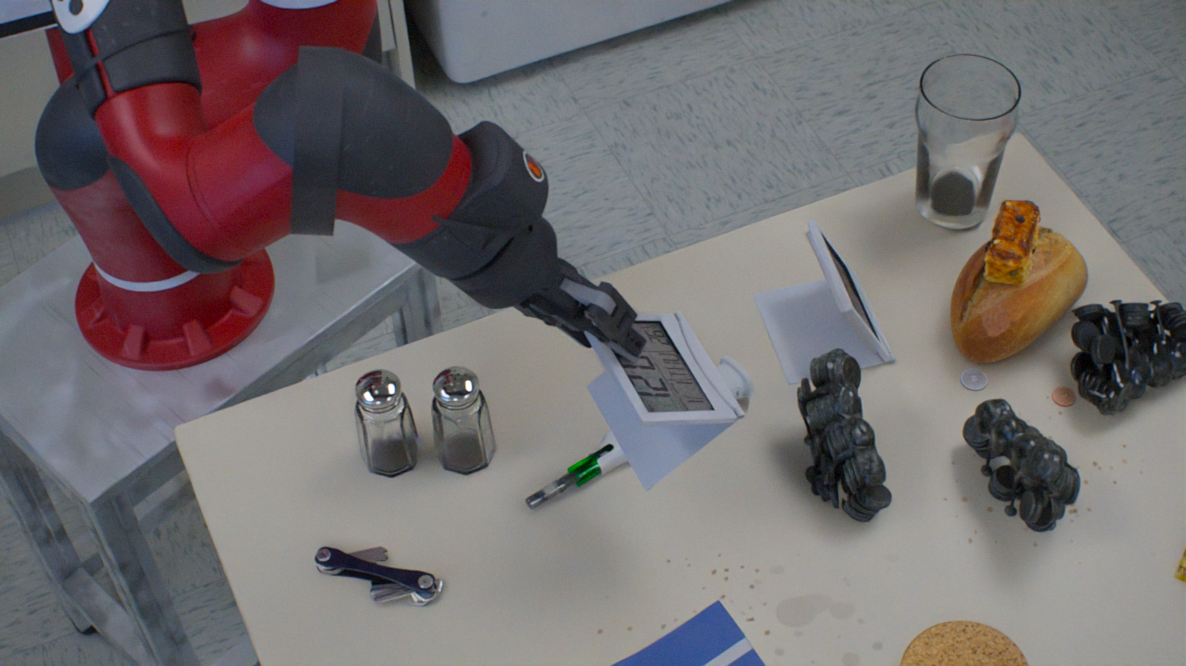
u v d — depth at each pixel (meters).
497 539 1.420
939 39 2.908
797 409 1.492
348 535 1.427
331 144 1.061
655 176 2.723
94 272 1.822
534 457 1.471
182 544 2.317
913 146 2.746
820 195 2.684
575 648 1.352
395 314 1.914
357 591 1.393
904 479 1.441
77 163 1.495
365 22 1.484
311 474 1.468
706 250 1.613
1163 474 1.433
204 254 1.135
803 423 1.482
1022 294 1.470
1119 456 1.447
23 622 2.246
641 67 2.886
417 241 1.139
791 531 1.414
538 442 1.480
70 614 2.189
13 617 2.251
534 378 1.525
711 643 1.349
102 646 2.220
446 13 2.706
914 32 2.921
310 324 1.786
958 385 1.502
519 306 1.260
